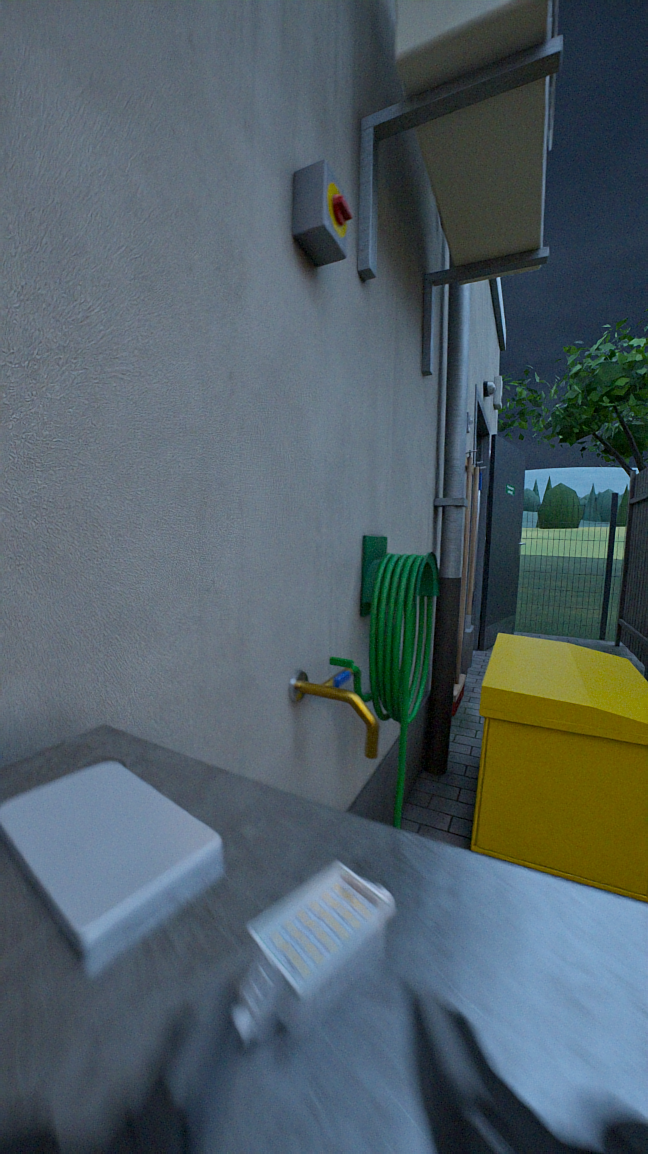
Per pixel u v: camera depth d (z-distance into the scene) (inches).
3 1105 4.09
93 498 14.31
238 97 18.72
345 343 32.14
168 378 16.84
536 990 5.55
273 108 21.28
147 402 16.01
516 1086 4.43
